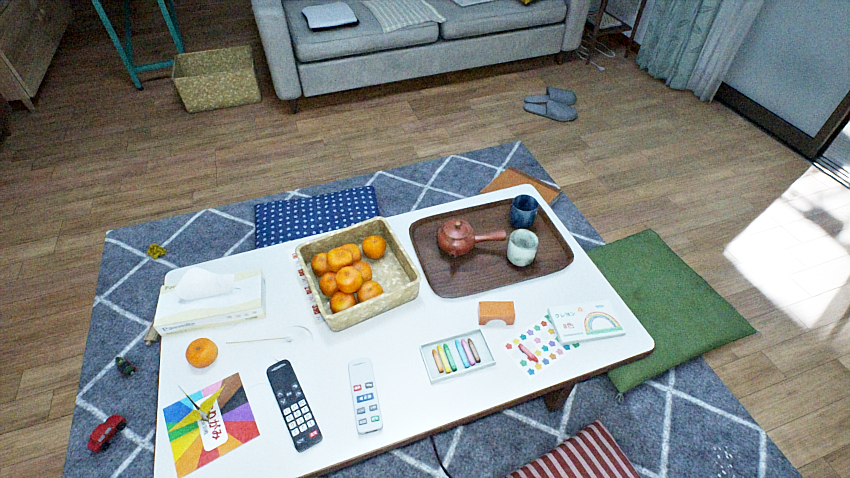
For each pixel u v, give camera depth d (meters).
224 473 0.850
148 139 2.300
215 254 1.766
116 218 1.912
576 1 2.470
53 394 1.389
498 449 1.271
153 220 1.903
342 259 1.085
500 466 1.240
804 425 1.318
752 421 1.323
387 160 2.177
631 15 2.897
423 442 1.284
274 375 0.959
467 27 2.366
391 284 1.140
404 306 1.103
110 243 1.807
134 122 2.407
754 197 1.989
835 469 1.237
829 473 1.231
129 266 1.726
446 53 2.440
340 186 2.040
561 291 1.133
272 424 0.911
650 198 1.987
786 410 1.348
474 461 1.249
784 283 1.668
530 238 1.165
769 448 1.270
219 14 3.391
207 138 2.305
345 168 2.136
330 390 0.959
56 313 1.589
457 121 2.403
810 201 1.970
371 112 2.466
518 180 2.000
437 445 1.278
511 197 1.371
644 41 2.695
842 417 1.333
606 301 1.092
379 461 1.250
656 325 1.464
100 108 2.502
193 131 2.348
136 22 3.296
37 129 2.365
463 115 2.443
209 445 0.880
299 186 2.049
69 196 2.007
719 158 2.179
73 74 2.767
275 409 0.932
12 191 2.031
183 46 2.731
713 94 2.431
